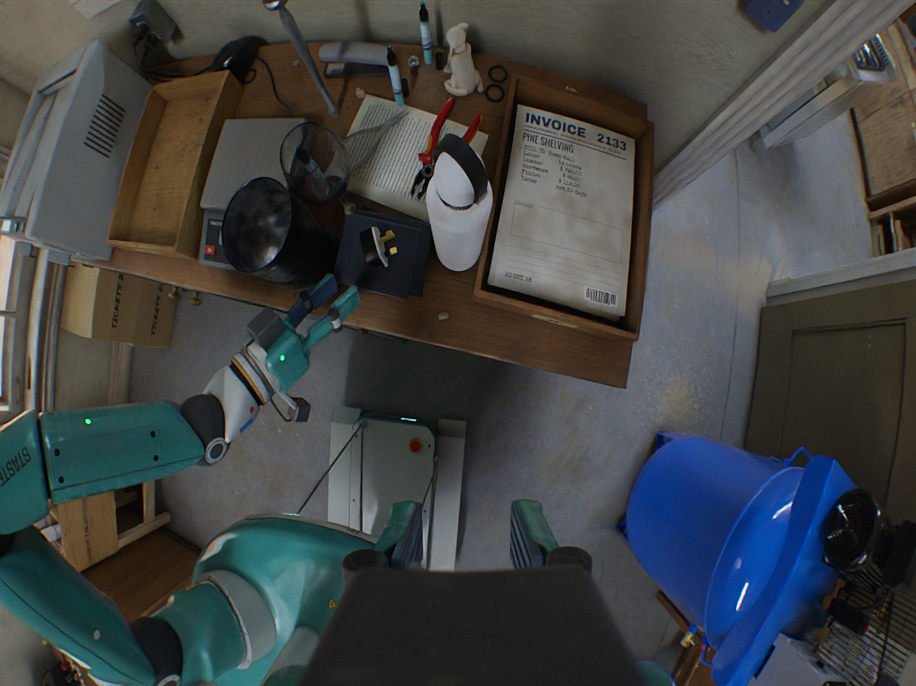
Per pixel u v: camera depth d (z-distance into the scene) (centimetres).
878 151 109.7
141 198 58.1
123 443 23.3
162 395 146.2
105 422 22.3
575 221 53.2
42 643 65.9
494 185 49.5
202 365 145.5
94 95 40.3
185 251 53.9
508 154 55.5
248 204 39.9
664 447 118.3
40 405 87.5
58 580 16.6
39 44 35.6
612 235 52.9
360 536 51.0
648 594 136.4
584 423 139.4
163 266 58.0
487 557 139.6
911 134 72.7
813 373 98.1
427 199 36.8
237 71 57.4
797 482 59.1
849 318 79.3
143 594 95.8
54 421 17.8
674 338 138.7
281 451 143.4
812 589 47.1
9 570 10.9
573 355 55.1
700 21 35.5
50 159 34.8
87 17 36.0
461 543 140.1
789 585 47.6
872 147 115.2
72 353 107.6
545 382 140.3
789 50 28.6
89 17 36.3
